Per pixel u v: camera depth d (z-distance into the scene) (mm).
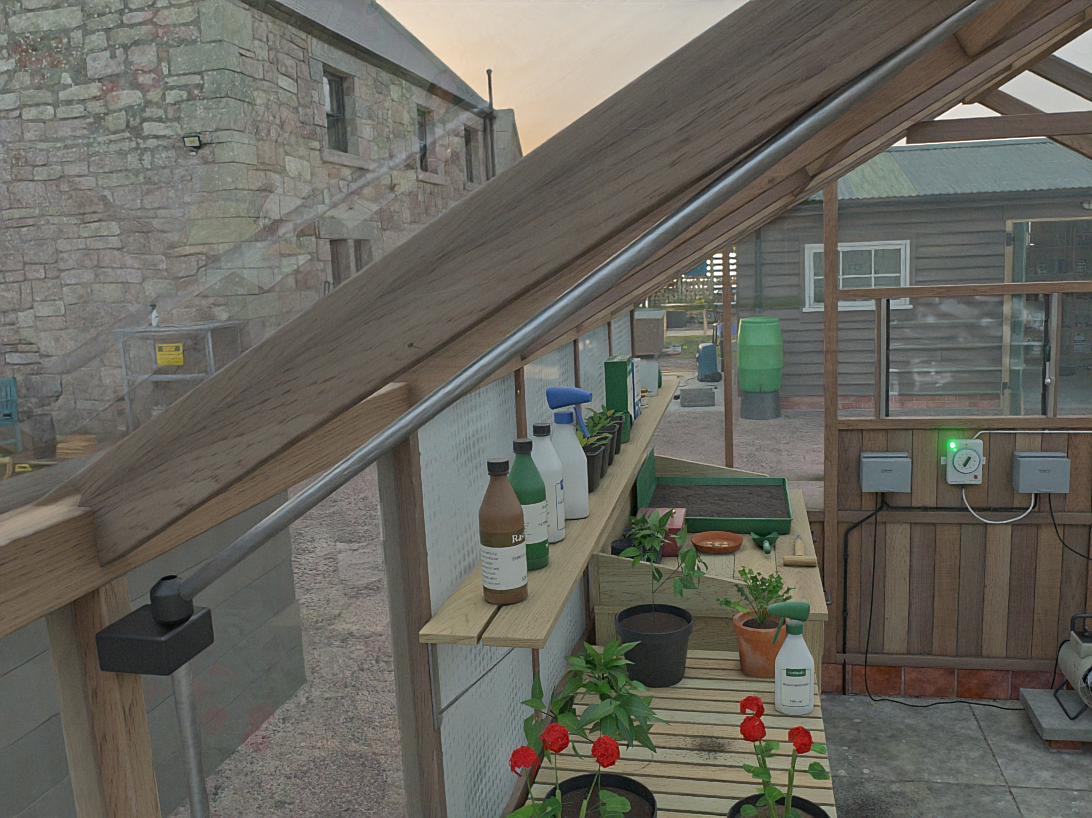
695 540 2966
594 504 1862
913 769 3117
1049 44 2303
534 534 1472
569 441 1747
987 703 3534
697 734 1944
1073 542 3422
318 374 577
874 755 3220
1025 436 3397
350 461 593
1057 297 3273
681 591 2155
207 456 605
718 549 2847
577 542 1619
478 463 1605
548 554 1506
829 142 1064
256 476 849
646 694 2134
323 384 577
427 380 1224
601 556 2466
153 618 641
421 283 552
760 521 3022
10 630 559
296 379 581
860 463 3520
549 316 547
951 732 3340
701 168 505
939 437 3466
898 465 3421
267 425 591
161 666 625
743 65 491
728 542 2957
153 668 627
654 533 2176
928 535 3536
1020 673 3531
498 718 1700
